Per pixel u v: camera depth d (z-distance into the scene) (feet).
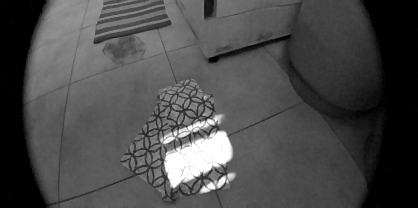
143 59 2.084
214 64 2.019
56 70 2.023
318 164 1.319
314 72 1.352
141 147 1.412
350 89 1.175
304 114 1.604
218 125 1.528
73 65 2.063
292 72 1.798
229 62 2.038
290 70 1.854
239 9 1.573
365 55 0.961
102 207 1.147
